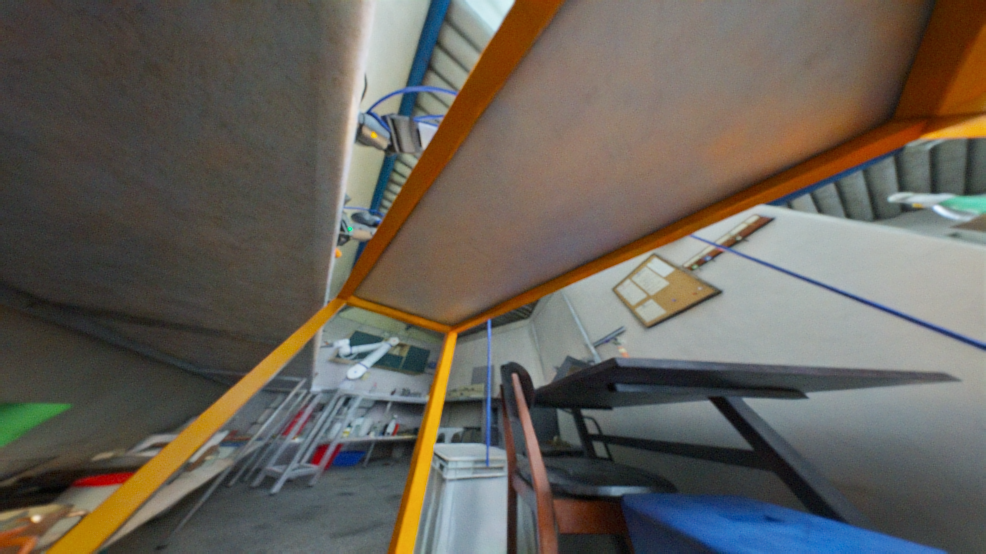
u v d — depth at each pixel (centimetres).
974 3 13.1
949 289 41.0
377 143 38.4
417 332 440.7
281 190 22.6
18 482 46.1
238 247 30.7
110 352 71.4
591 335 162.4
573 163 23.4
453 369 385.5
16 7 12.7
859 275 50.9
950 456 39.4
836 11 14.5
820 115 19.2
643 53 16.3
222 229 27.7
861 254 50.9
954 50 14.7
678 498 36.2
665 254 105.0
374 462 240.3
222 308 48.9
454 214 29.6
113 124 17.8
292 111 16.7
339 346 224.9
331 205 24.7
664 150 22.0
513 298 48.7
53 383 62.4
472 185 25.9
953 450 39.2
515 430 191.7
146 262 34.4
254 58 14.3
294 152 19.3
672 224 29.6
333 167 20.8
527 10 13.4
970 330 38.9
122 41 13.8
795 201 158.9
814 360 56.1
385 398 267.0
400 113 135.3
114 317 52.8
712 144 21.5
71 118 17.5
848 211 161.9
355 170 134.8
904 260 45.7
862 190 148.2
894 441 44.6
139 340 73.6
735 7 14.4
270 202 24.0
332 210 25.5
